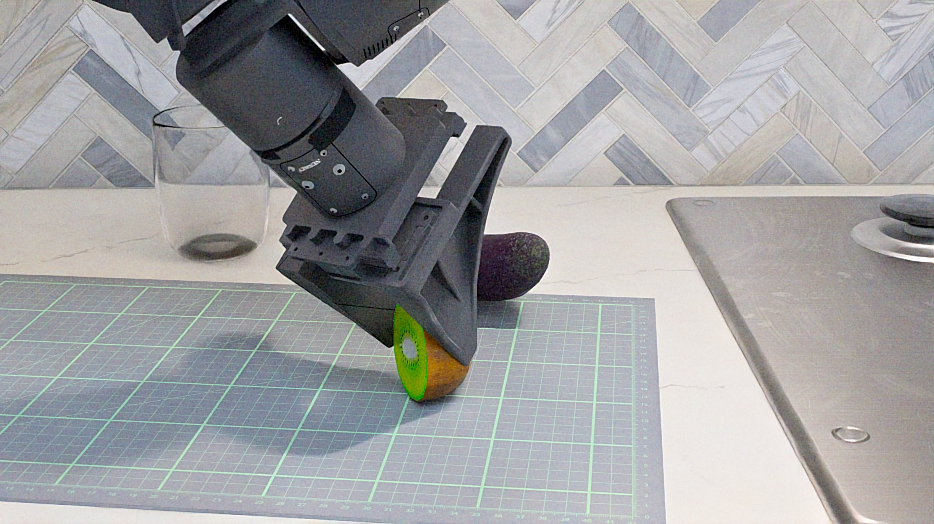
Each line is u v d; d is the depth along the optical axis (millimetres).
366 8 579
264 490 622
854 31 1088
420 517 598
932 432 666
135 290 881
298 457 653
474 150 664
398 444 667
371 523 597
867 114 1111
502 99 1104
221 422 691
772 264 912
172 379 743
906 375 733
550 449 661
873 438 659
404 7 584
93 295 872
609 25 1085
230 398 719
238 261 945
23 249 971
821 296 852
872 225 987
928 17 1085
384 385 735
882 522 582
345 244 646
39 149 1113
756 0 1079
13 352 781
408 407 708
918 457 640
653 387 732
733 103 1106
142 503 610
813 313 823
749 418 700
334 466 644
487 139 663
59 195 1107
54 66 1090
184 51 597
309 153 618
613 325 820
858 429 668
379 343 793
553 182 1126
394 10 583
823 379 728
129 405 711
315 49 612
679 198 1067
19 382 740
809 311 826
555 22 1083
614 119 1109
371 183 640
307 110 606
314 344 792
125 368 758
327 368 757
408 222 654
